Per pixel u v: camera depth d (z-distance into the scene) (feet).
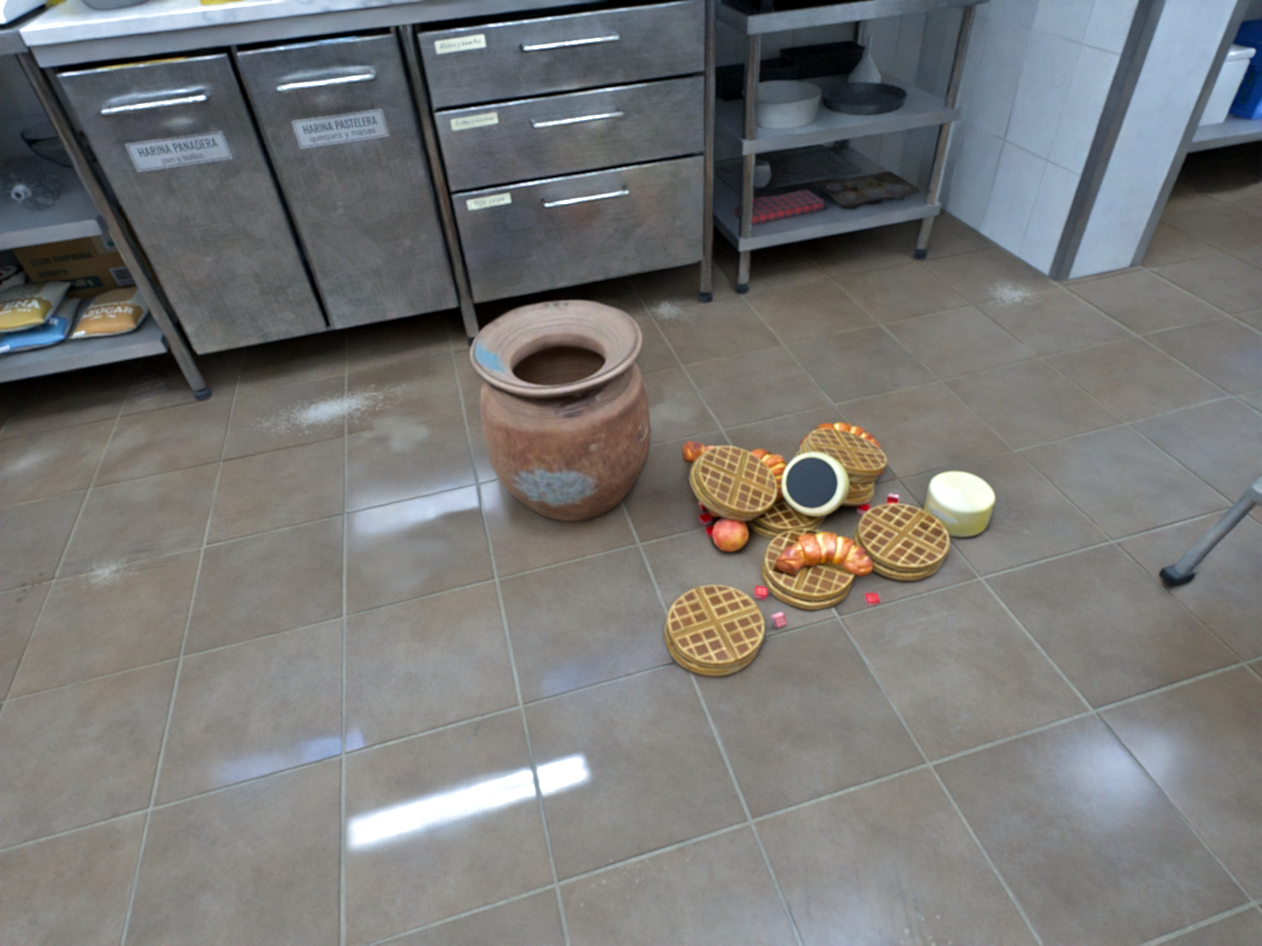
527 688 4.360
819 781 3.850
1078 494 5.287
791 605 4.680
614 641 4.573
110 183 5.672
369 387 6.809
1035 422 5.907
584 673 4.415
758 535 5.165
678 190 6.742
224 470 6.027
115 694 4.488
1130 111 6.534
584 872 3.584
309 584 5.059
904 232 8.583
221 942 3.445
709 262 7.342
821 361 6.714
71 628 4.889
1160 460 5.503
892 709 4.129
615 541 5.197
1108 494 5.271
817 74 8.081
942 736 3.996
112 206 5.684
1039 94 7.230
